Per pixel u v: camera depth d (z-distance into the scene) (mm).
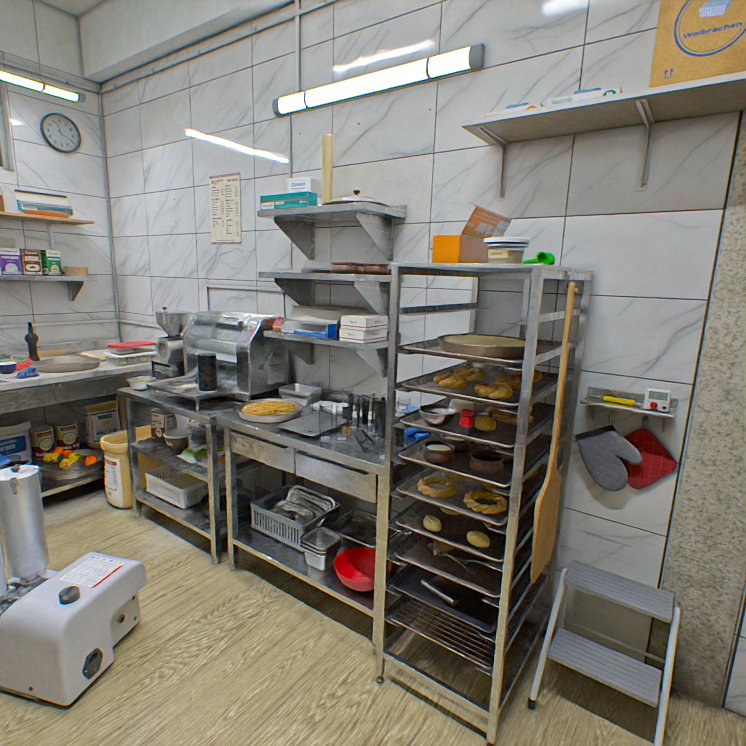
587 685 1869
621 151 1711
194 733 1628
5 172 3225
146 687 1802
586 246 1825
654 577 1860
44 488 3028
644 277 1728
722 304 1597
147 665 1902
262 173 2766
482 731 1666
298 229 2515
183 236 3296
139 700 1747
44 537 2038
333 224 2519
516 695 1815
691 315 1663
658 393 1673
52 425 3689
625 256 1753
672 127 1614
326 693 1799
